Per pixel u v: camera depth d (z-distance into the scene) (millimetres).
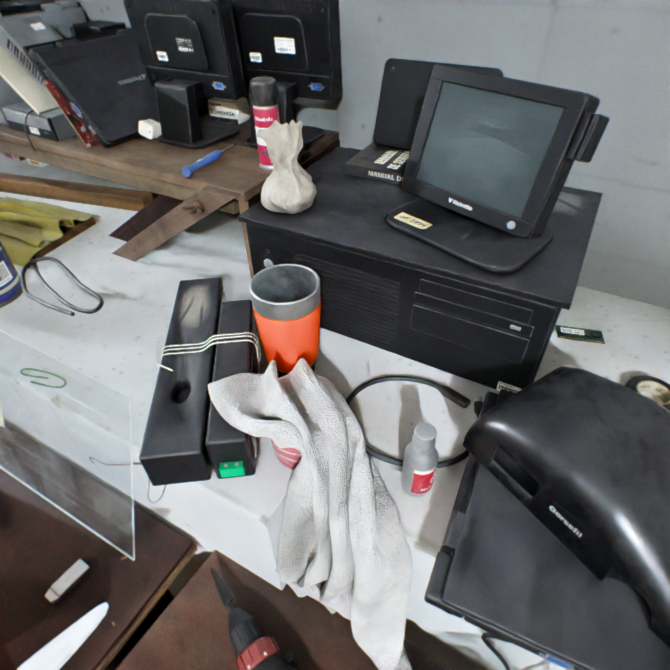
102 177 839
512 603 390
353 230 626
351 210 668
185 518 661
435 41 712
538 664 519
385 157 768
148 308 799
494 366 606
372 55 769
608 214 734
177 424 534
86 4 995
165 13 740
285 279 630
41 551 676
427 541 490
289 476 551
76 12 974
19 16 889
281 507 535
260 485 543
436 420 609
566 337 721
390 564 505
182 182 734
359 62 786
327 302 691
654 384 627
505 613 384
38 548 679
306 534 582
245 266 893
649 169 673
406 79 748
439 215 628
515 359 582
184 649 584
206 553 720
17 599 628
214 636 594
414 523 505
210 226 1015
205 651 582
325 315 710
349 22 757
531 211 514
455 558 418
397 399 637
